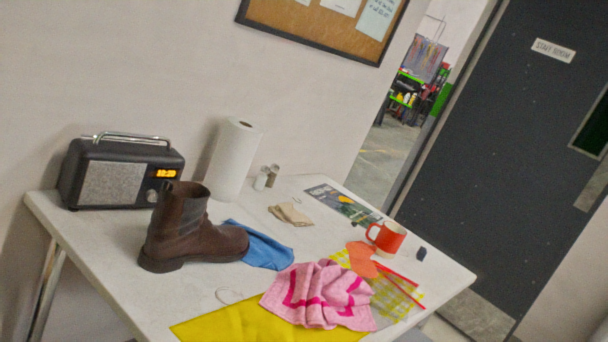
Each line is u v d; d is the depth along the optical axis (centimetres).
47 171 108.4
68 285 130.4
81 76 102.9
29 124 99.9
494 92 264.9
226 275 106.4
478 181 271.1
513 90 259.2
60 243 96.9
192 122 133.4
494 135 265.4
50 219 99.7
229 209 136.5
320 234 145.7
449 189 280.9
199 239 102.1
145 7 105.6
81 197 102.7
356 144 213.8
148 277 95.2
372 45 180.8
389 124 877.4
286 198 160.8
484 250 270.2
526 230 257.2
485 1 1329.5
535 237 254.7
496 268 266.7
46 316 116.4
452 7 1383.0
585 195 240.8
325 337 100.3
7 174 101.9
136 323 82.9
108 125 114.0
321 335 100.3
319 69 164.7
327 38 158.3
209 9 118.4
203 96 131.5
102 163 101.8
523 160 257.1
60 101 102.3
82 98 105.6
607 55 234.1
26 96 96.5
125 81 111.3
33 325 115.7
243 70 137.8
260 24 131.2
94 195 104.5
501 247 264.8
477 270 272.8
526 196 256.7
